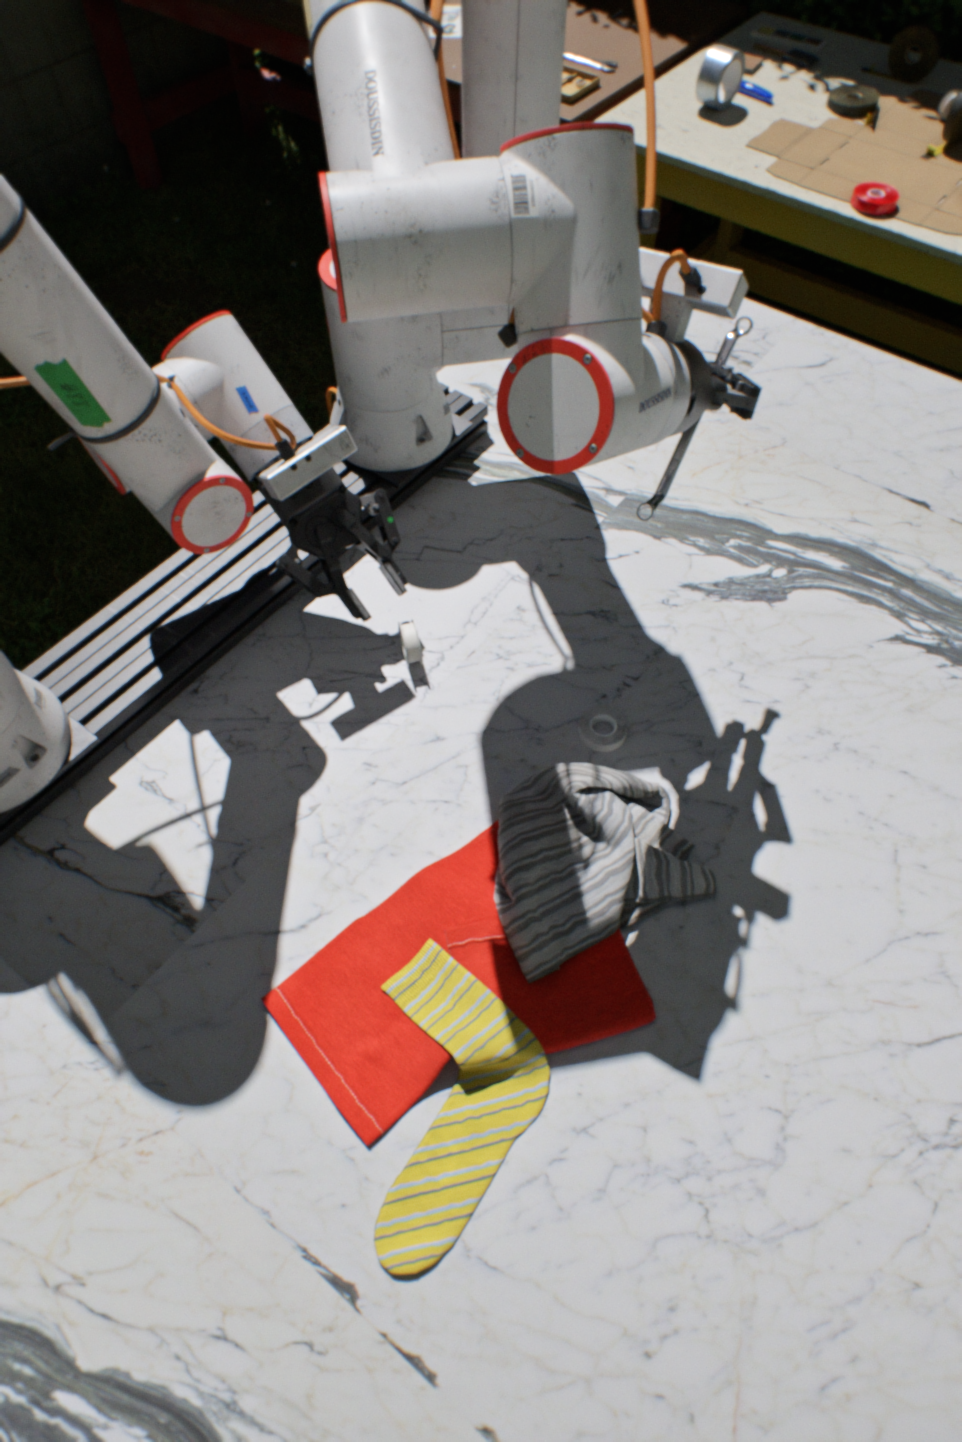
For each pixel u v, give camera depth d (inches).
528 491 44.73
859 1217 27.15
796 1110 28.83
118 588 86.71
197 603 38.89
